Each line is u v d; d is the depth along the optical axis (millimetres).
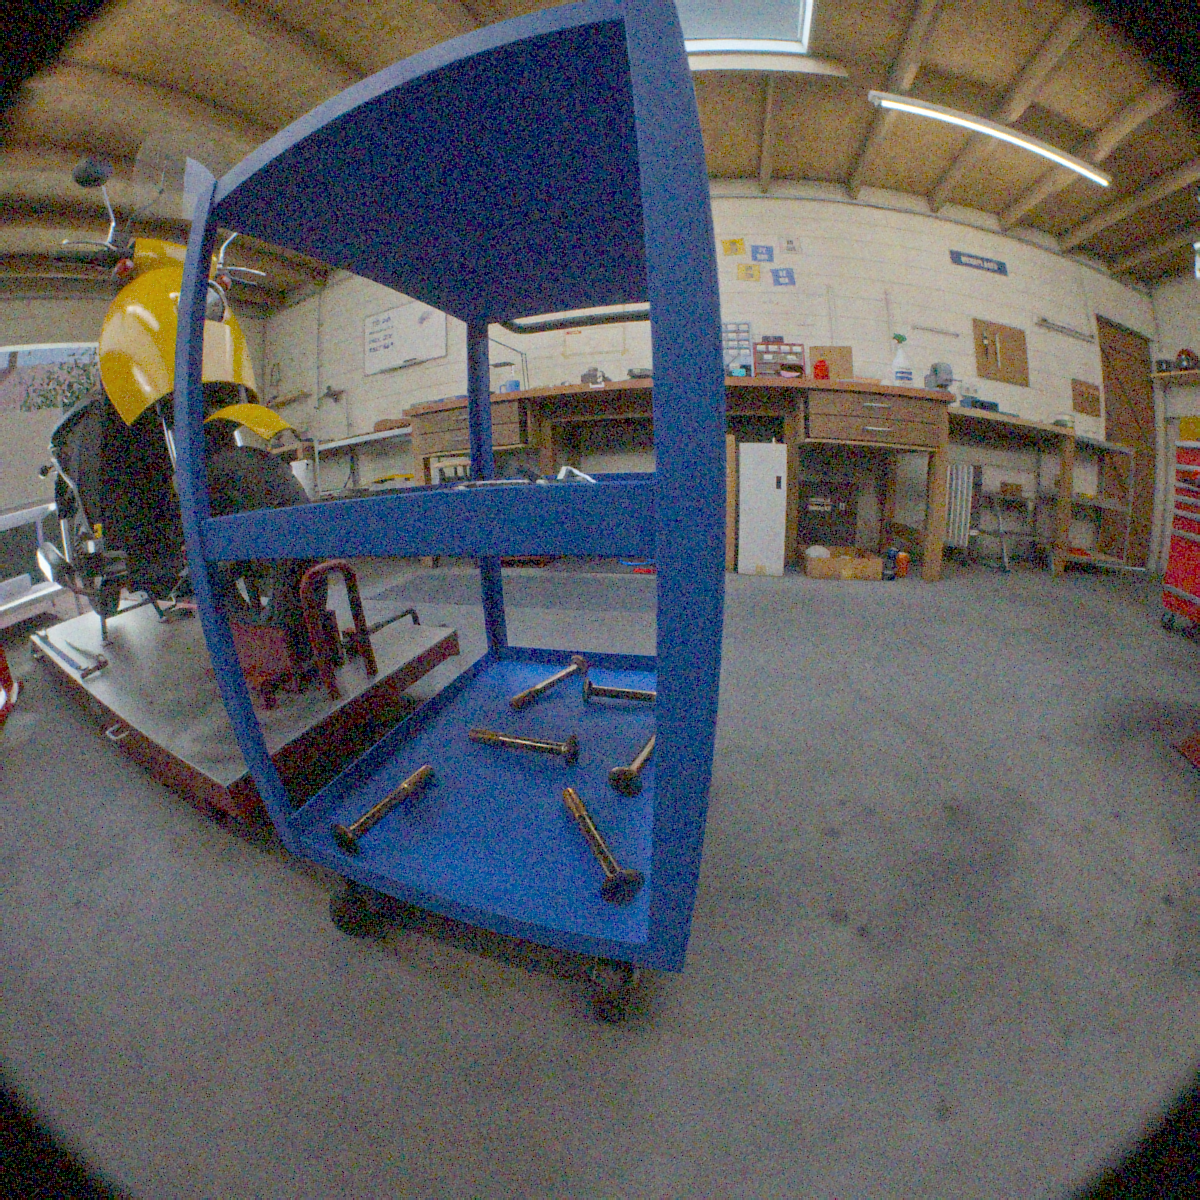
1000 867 405
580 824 427
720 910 458
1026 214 1373
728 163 1988
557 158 267
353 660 801
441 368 3016
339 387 3263
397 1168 147
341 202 272
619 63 155
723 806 643
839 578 1939
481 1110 225
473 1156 176
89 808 459
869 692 938
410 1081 242
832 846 530
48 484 1462
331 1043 261
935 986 285
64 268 1009
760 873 507
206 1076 161
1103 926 232
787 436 2073
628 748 588
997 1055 172
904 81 810
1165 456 1646
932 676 973
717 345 166
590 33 127
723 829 595
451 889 360
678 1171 165
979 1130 103
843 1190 108
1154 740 484
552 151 256
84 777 531
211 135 904
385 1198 112
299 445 2872
